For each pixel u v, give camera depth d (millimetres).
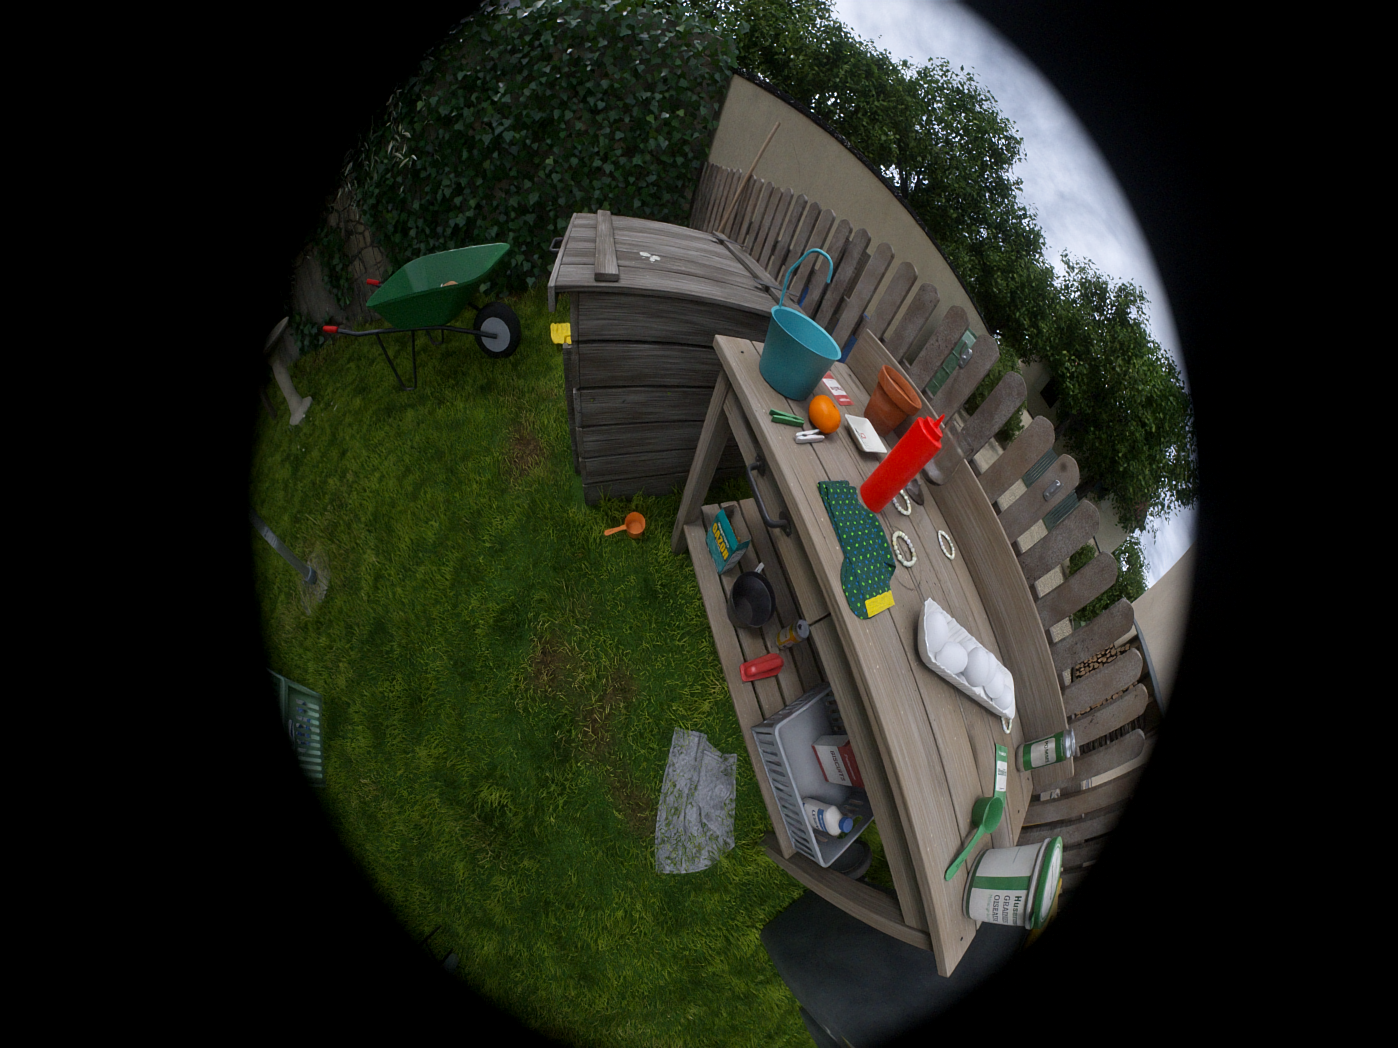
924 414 584
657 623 1020
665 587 1102
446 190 831
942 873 163
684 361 808
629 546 1102
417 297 691
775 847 610
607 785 669
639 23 607
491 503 976
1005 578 417
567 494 1131
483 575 837
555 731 704
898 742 261
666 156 1458
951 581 458
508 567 883
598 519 1104
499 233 1387
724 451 1225
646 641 972
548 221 1562
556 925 334
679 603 1089
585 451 914
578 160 1215
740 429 572
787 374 498
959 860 164
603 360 697
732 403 598
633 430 937
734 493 1467
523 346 1448
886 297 706
